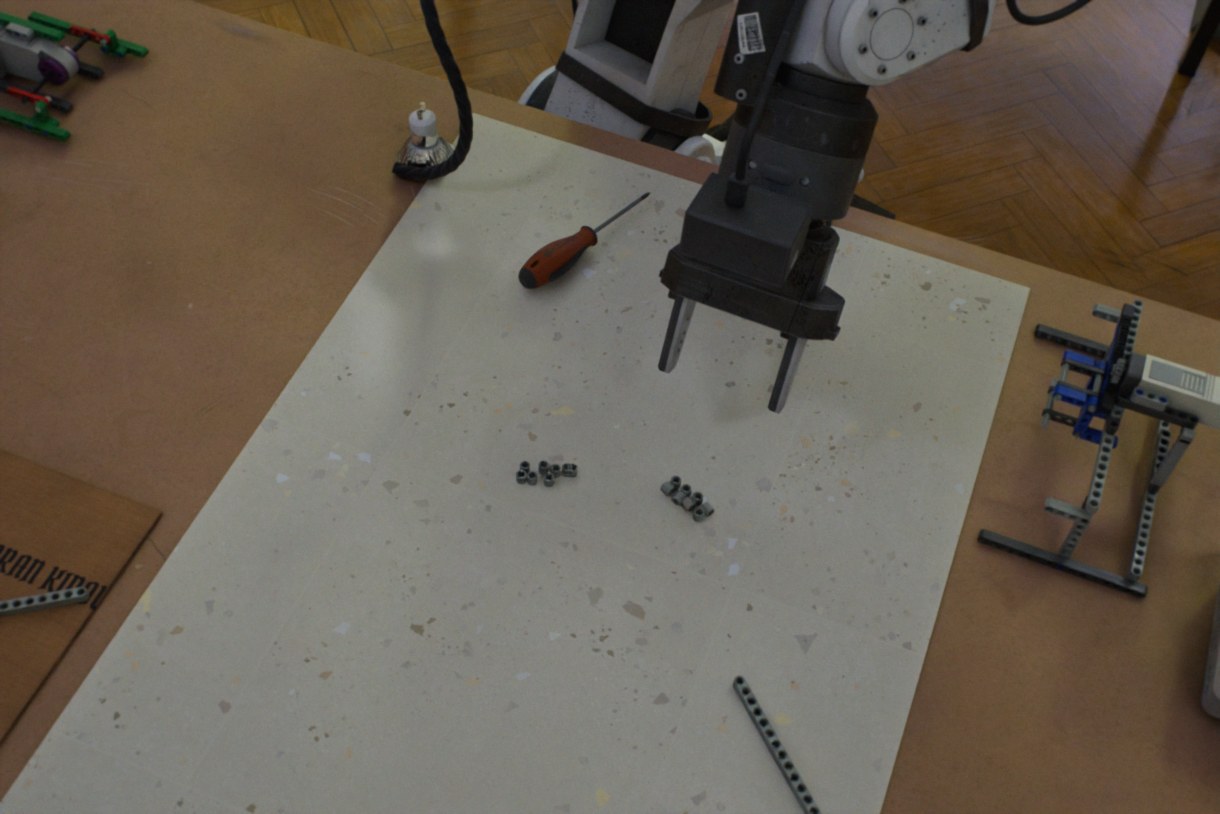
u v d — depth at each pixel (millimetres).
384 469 1027
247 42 1300
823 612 978
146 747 892
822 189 892
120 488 1007
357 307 1117
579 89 1374
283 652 936
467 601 967
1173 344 1146
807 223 855
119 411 1046
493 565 985
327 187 1196
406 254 1153
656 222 1191
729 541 1008
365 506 1007
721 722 925
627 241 1176
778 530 1015
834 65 861
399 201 1191
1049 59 2489
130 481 1010
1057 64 2482
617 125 1363
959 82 2438
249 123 1236
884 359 1116
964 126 2371
